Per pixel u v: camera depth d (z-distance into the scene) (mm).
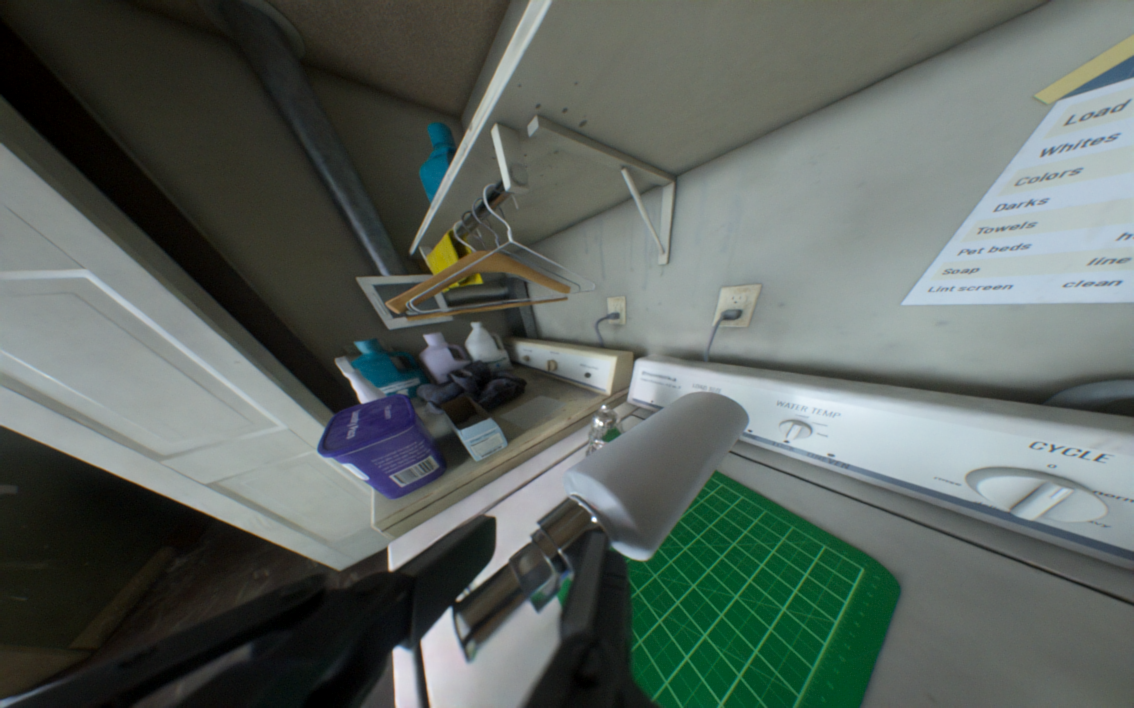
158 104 485
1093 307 240
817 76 244
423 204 815
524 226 620
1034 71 211
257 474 651
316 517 783
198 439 561
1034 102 216
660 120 282
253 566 984
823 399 311
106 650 765
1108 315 237
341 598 53
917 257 298
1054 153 220
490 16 524
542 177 381
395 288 755
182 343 487
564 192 446
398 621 56
